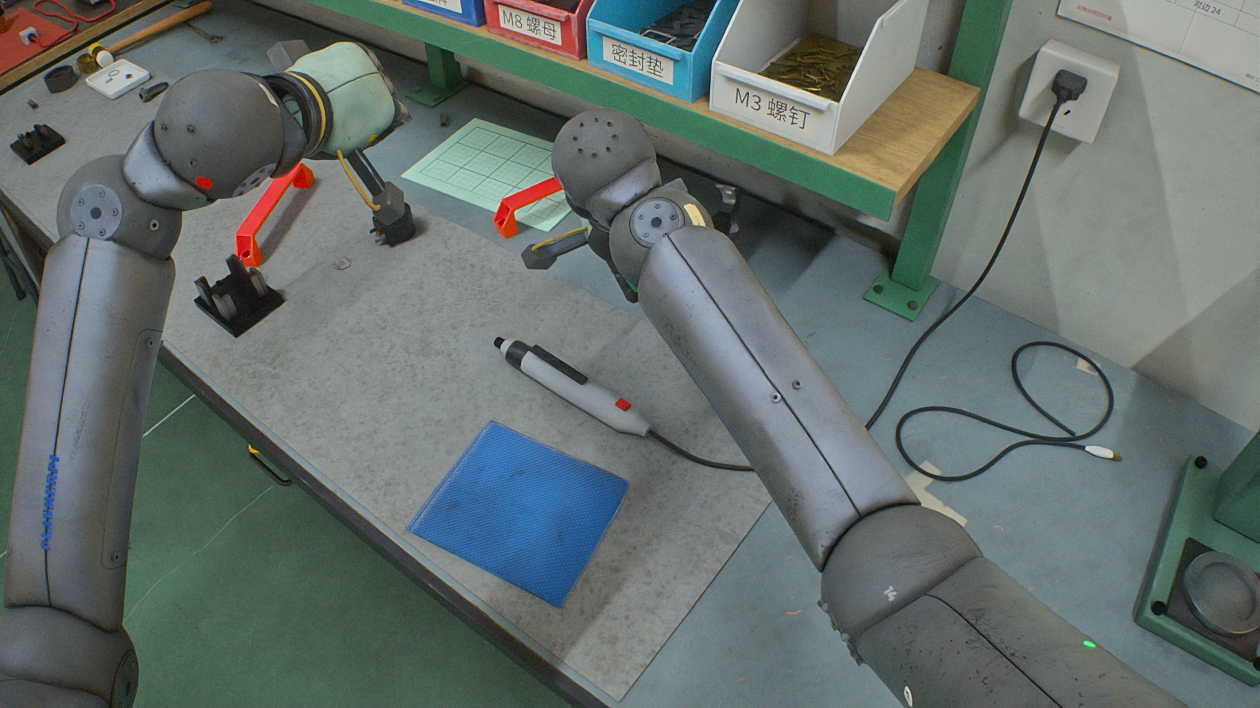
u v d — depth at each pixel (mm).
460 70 1377
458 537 801
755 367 501
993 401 909
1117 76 749
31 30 1645
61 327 413
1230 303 836
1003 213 967
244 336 999
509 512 820
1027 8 796
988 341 971
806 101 690
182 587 1621
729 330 512
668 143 1253
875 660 408
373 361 966
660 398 921
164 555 1672
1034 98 818
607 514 817
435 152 1251
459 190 1184
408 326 1004
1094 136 801
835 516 474
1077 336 1002
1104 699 264
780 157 733
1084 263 934
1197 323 878
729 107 756
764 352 504
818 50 811
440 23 907
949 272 1074
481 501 829
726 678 709
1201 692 667
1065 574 761
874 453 481
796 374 498
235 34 1585
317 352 978
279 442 891
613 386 934
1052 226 934
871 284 1040
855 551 454
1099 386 919
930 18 818
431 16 928
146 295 439
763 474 501
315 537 1706
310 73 530
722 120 760
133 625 1559
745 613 750
